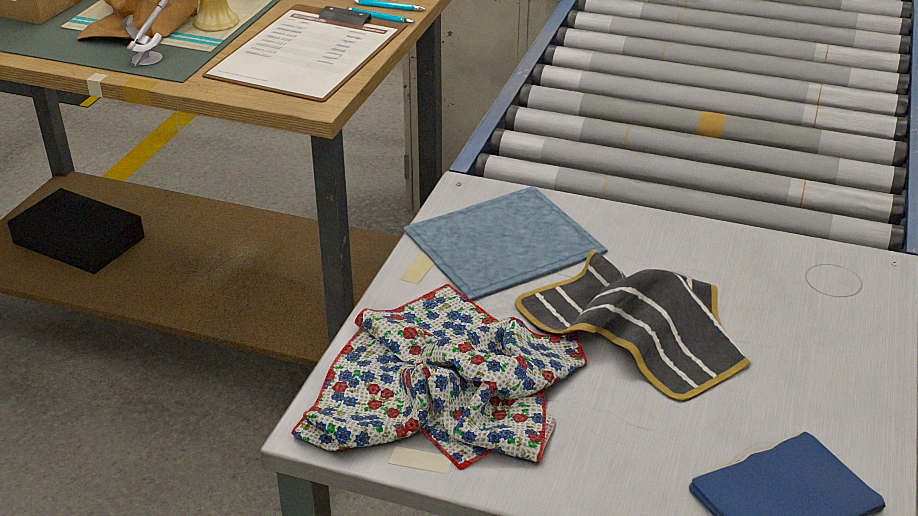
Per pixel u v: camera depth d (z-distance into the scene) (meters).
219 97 1.767
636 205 1.484
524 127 1.690
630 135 1.647
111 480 2.257
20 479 2.260
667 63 1.827
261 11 2.030
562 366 1.200
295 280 2.373
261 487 2.241
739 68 1.848
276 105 1.746
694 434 1.139
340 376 1.201
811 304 1.312
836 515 1.040
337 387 1.188
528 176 1.559
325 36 1.941
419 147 2.316
